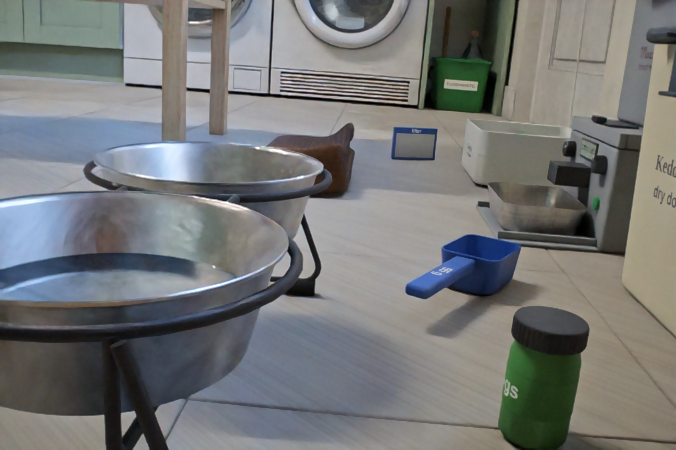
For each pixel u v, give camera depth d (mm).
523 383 381
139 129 1546
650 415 439
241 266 342
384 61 2599
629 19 1370
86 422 384
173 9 1130
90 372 234
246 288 262
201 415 402
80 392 238
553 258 782
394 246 780
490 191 932
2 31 2624
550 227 840
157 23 2611
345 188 996
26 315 219
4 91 2190
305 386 446
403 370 479
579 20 1929
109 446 223
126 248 367
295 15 2573
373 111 2400
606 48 1687
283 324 541
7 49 2707
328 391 442
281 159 546
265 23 2587
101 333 213
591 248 814
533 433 383
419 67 2597
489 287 628
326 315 566
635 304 646
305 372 465
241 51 2621
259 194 414
